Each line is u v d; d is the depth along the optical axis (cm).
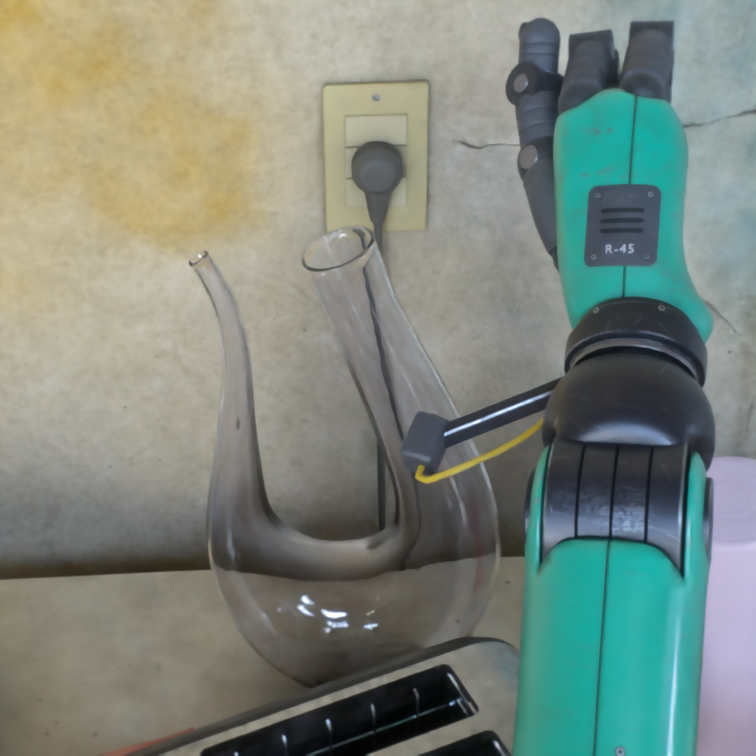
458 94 108.8
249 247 114.9
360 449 126.4
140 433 124.2
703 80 109.3
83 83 106.8
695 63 108.5
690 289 72.1
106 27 104.6
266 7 104.4
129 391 121.8
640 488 63.8
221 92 107.7
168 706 105.1
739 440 128.0
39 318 117.4
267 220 113.7
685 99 110.0
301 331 119.4
